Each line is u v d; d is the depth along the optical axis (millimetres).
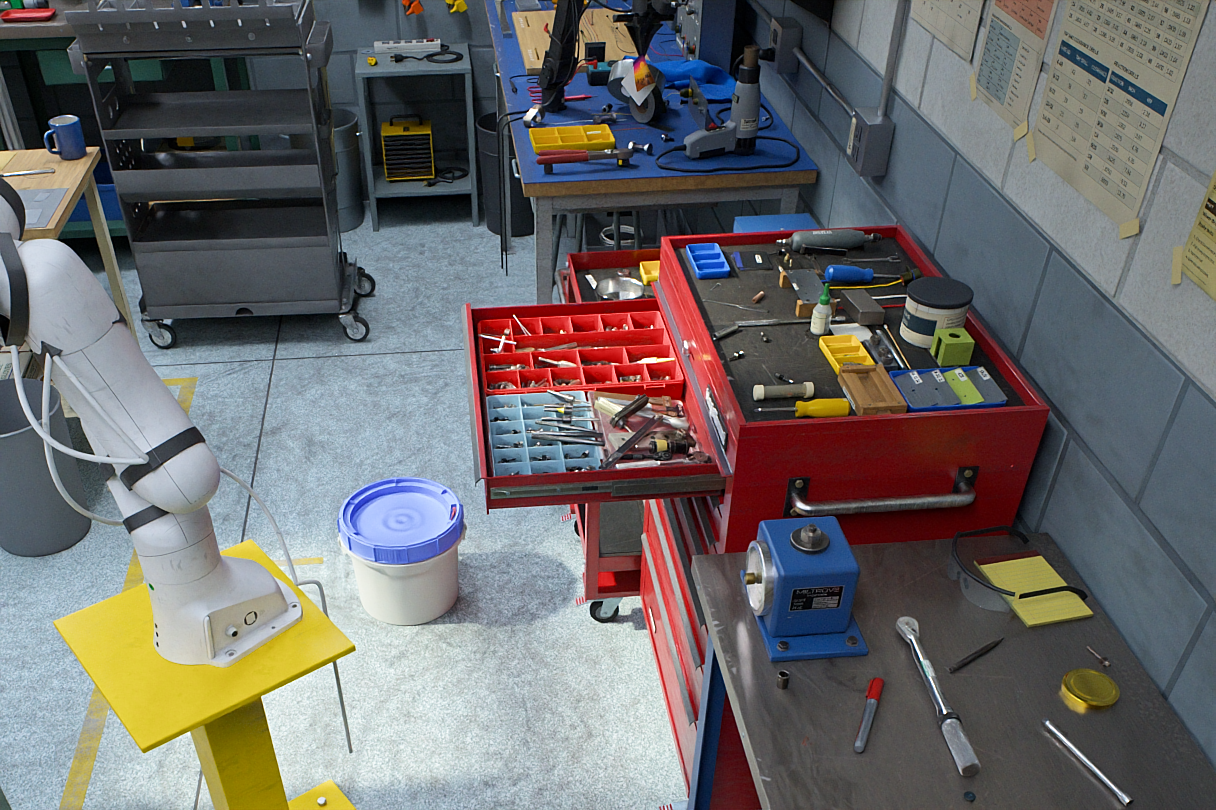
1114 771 1394
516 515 3251
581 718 2650
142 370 1405
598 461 1806
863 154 2295
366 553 2740
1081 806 1354
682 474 1768
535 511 3264
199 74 4620
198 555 1591
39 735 2640
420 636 2873
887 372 1797
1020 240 1801
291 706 2696
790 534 1551
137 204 3845
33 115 4673
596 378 2041
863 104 2428
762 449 1682
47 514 3065
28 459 2939
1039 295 1756
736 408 1688
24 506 3020
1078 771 1395
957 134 1994
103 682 1661
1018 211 1804
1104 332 1585
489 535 3183
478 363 2119
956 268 2033
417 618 2889
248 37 3357
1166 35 1405
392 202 4995
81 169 3126
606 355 2084
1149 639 1529
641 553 2786
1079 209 1626
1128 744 1426
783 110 2991
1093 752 1417
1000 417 1678
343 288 4077
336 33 4560
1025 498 1839
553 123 2978
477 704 2690
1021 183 1784
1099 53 1549
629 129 2937
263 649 1708
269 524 3239
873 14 2336
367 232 4757
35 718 2681
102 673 1675
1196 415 1400
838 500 1718
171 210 4038
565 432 1852
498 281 4388
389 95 4730
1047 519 1776
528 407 1929
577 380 2023
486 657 2811
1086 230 1612
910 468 1726
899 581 1672
